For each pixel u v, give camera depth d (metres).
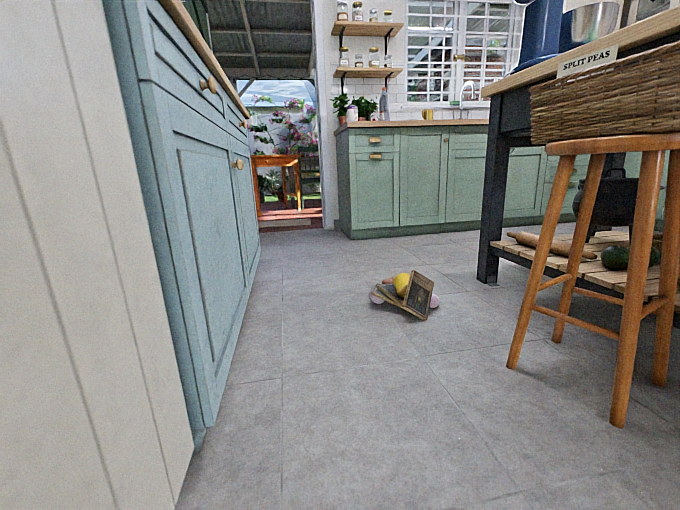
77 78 0.339
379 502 0.560
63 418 0.277
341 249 2.300
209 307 0.675
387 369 0.924
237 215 1.153
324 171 2.882
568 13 1.123
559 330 0.999
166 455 0.472
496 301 1.338
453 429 0.706
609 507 0.537
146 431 0.419
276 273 1.826
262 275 1.802
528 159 2.601
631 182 1.207
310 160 4.566
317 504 0.561
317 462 0.641
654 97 0.556
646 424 0.699
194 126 0.676
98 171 0.362
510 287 1.479
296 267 1.921
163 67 0.519
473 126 2.440
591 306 1.257
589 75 0.650
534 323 1.146
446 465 0.623
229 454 0.668
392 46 2.729
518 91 1.222
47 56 0.297
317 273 1.795
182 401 0.552
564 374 0.870
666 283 0.747
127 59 0.450
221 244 0.848
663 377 0.801
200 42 0.715
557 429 0.695
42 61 0.290
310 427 0.729
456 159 2.491
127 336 0.392
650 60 0.551
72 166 0.318
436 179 2.504
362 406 0.785
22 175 0.256
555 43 1.117
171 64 0.567
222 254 0.850
